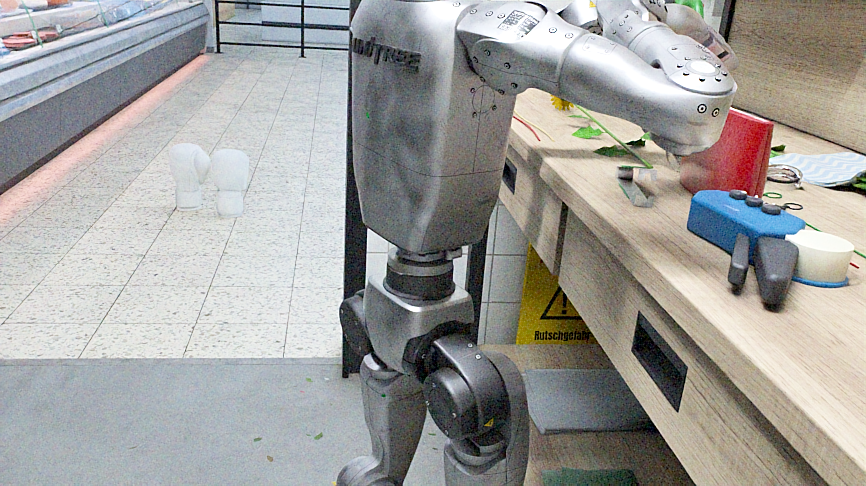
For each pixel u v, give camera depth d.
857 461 0.437
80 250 2.954
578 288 0.993
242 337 2.370
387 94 0.828
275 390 2.094
